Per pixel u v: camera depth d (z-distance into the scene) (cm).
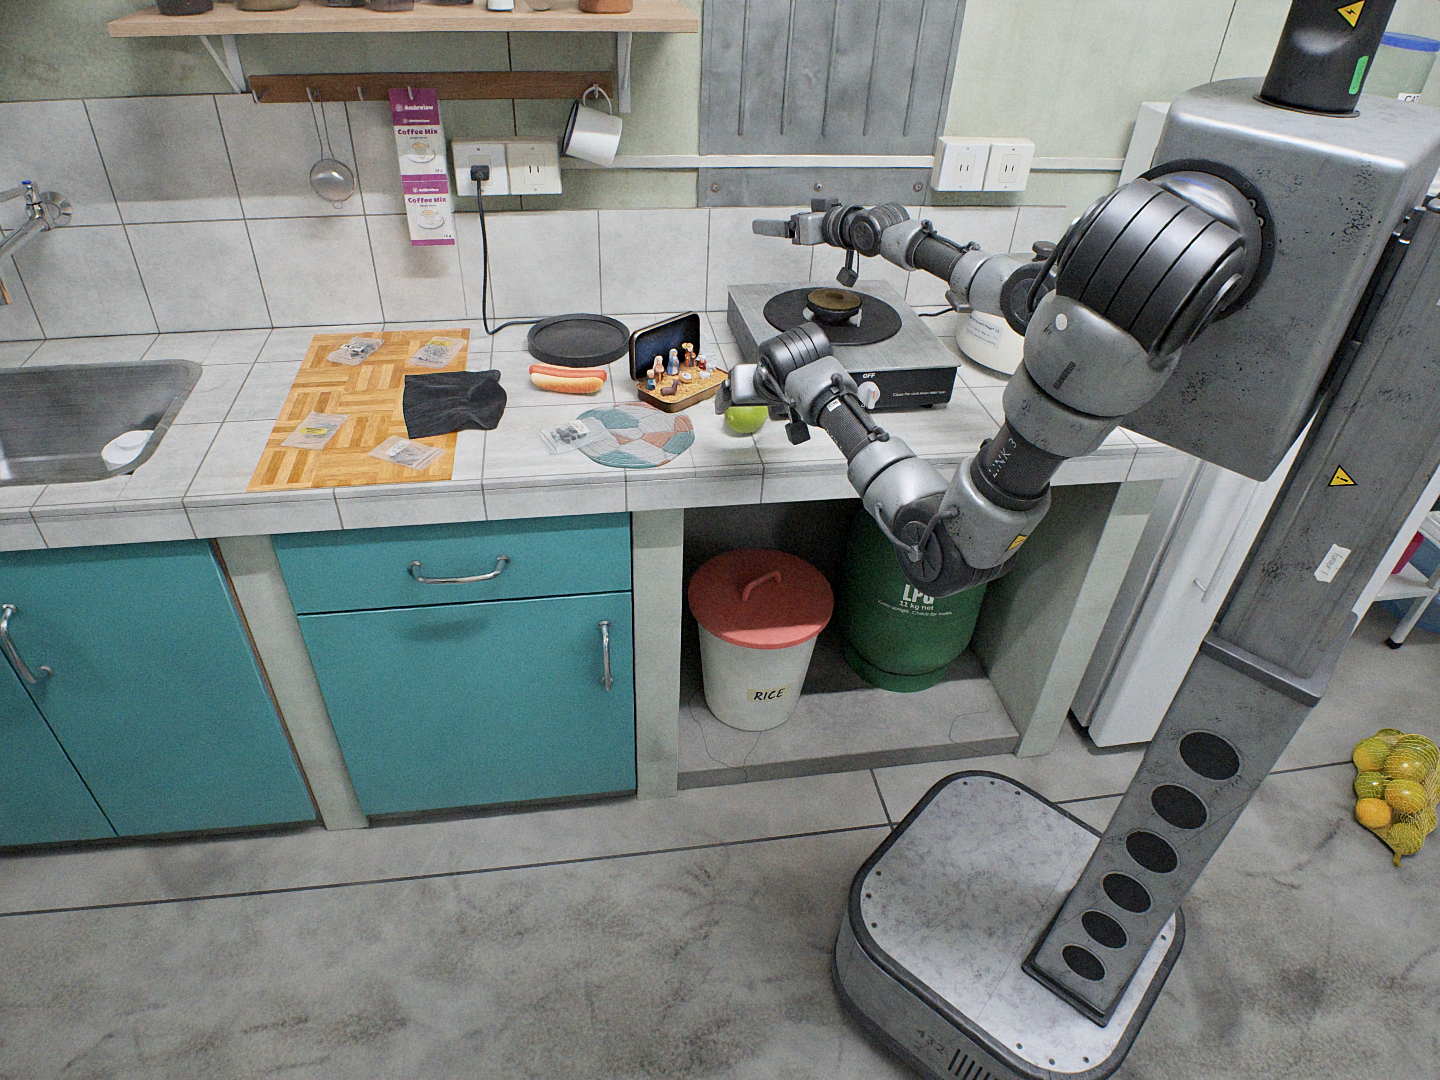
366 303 161.4
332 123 142.4
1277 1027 145.9
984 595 186.6
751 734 185.8
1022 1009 122.6
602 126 142.5
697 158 155.1
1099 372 63.0
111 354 151.7
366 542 128.9
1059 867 140.7
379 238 154.7
